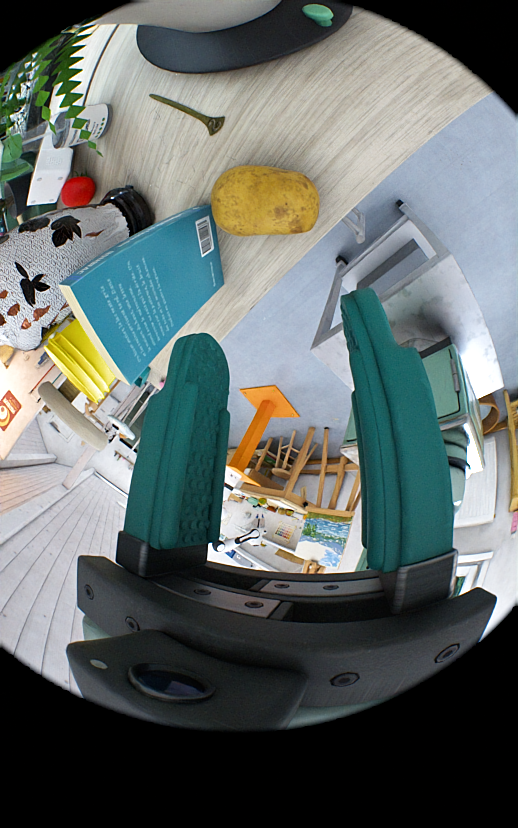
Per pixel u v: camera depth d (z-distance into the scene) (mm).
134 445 3093
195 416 70
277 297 1270
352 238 833
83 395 6123
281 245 233
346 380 588
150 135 176
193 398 66
